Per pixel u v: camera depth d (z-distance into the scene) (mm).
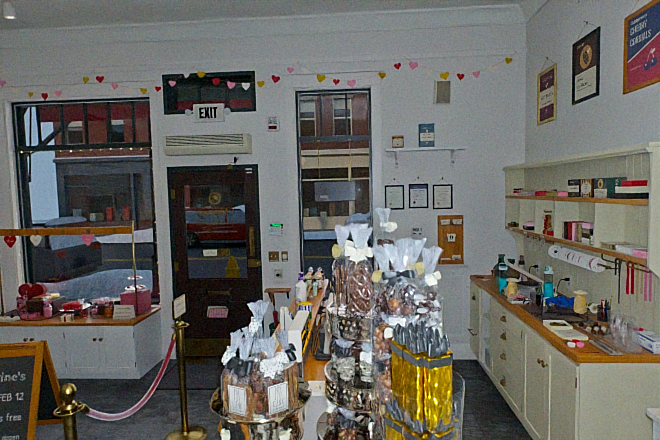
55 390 3028
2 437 2706
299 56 4382
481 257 4434
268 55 4423
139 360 4218
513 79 4288
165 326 4704
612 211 2711
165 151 4380
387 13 4212
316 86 4396
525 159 4329
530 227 3858
